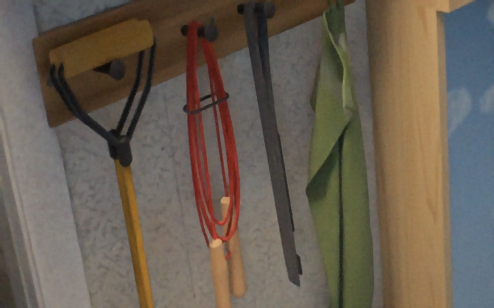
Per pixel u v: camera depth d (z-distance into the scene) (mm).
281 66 1129
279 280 1210
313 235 1233
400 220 1258
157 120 1029
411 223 1236
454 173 1396
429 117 1137
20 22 886
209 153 1087
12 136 908
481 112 1405
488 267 1512
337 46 1086
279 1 1082
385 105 1216
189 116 989
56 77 918
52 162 943
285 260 1120
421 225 1216
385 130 1232
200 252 1112
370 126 1258
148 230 1055
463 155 1400
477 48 1364
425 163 1171
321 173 1140
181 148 1059
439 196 1163
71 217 972
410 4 1111
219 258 1040
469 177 1423
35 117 919
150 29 910
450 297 1220
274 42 1113
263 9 982
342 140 1123
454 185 1402
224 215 1067
